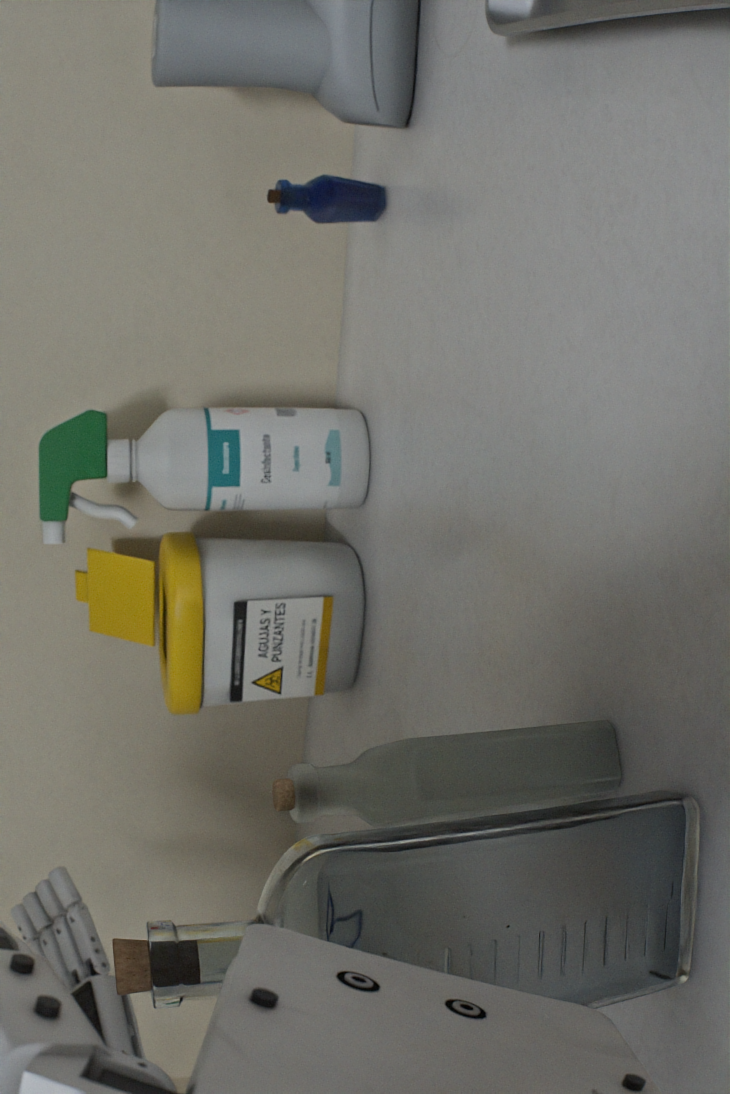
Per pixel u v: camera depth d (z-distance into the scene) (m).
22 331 0.693
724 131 0.246
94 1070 0.120
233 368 0.738
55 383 0.718
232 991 0.137
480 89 0.428
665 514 0.315
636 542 0.337
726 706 0.282
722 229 0.259
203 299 0.707
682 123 0.268
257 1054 0.117
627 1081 0.129
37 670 0.838
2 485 0.750
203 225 0.678
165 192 0.660
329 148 0.662
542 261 0.391
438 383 0.534
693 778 0.300
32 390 0.718
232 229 0.683
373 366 0.655
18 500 0.759
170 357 0.725
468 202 0.465
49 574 0.796
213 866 0.988
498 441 0.458
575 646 0.389
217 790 0.938
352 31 0.479
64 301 0.688
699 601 0.297
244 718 0.901
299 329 0.732
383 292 0.621
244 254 0.695
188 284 0.699
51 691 0.851
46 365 0.710
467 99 0.446
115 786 0.915
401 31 0.484
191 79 0.499
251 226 0.685
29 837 0.928
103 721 0.876
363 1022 0.138
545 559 0.415
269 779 0.943
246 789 0.944
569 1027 0.154
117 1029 0.563
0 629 0.812
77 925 0.616
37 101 0.607
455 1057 0.131
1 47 0.580
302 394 0.759
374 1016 0.141
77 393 0.726
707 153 0.258
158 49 0.475
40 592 0.802
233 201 0.672
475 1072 0.126
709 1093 0.272
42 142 0.624
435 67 0.483
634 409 0.331
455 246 0.489
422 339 0.554
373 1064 0.122
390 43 0.486
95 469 0.651
